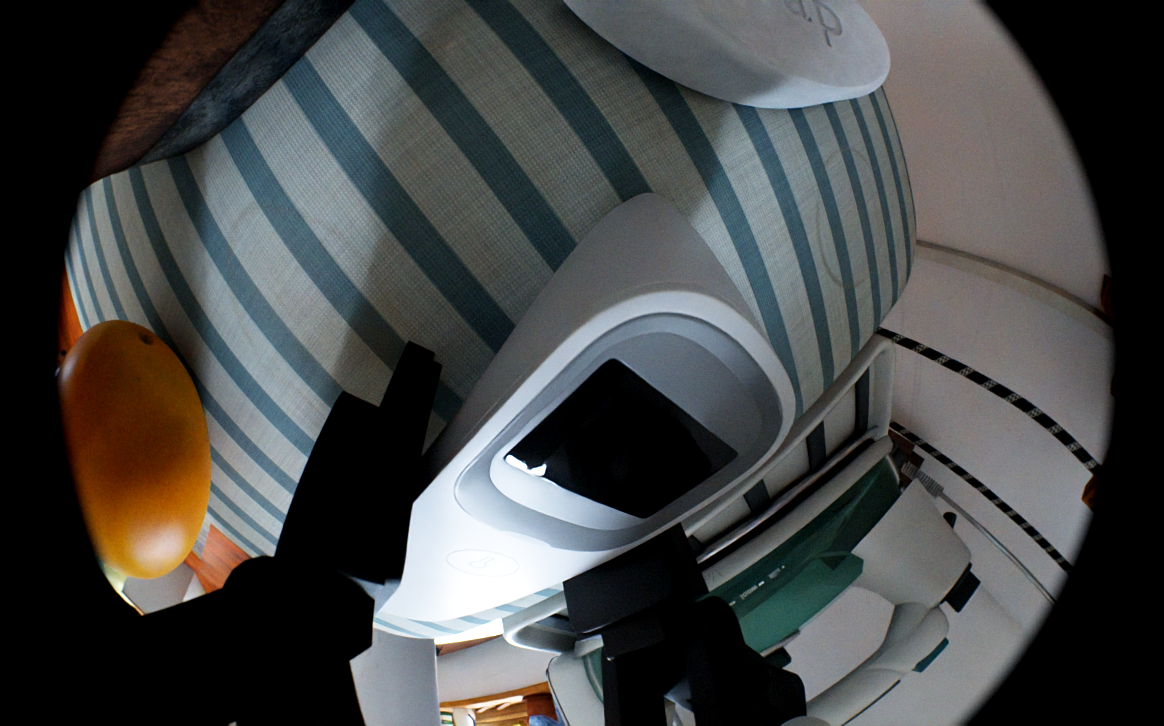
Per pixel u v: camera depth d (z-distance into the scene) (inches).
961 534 10.71
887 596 3.66
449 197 2.32
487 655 31.10
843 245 3.62
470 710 24.38
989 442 7.74
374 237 2.24
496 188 2.39
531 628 6.21
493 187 2.38
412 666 6.66
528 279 2.75
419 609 2.74
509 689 25.53
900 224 3.92
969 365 8.42
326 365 2.47
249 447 2.40
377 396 2.73
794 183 3.07
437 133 2.08
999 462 6.96
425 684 6.37
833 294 3.88
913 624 2.56
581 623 2.04
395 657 6.56
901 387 14.54
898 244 4.07
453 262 2.52
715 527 6.28
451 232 2.43
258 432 2.40
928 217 7.62
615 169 2.58
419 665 6.91
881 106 2.93
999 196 3.69
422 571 2.05
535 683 25.39
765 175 2.94
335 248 2.16
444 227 2.40
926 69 3.48
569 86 2.19
